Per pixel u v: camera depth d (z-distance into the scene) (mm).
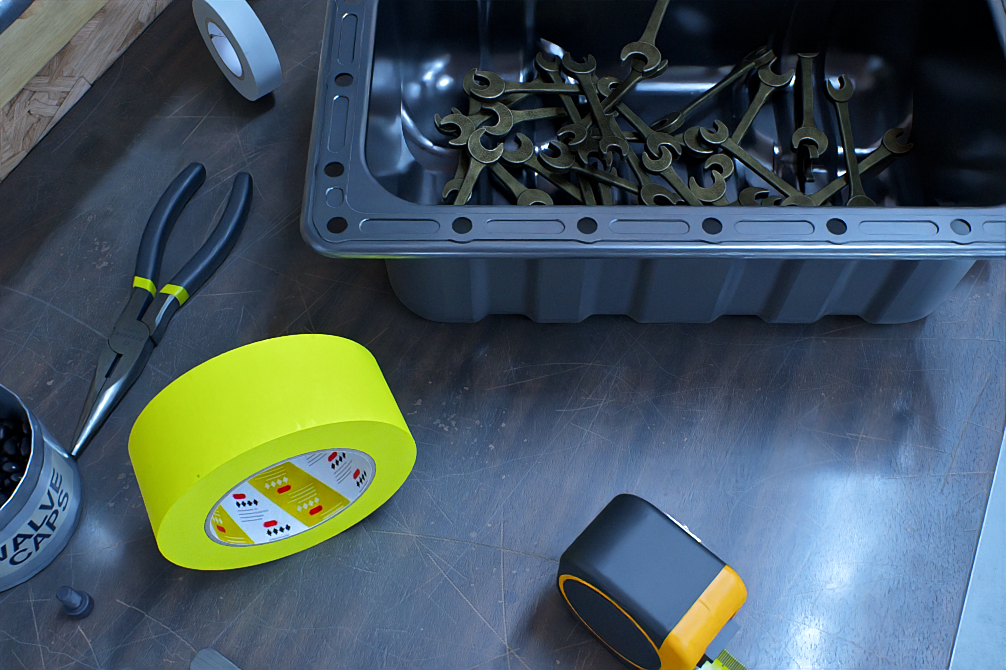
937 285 525
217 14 614
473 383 559
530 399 554
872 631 488
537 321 562
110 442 540
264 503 495
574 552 431
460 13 628
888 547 510
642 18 631
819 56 648
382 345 572
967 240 451
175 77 683
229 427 410
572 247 450
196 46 698
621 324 580
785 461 535
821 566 505
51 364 566
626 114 624
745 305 553
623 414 549
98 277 597
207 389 420
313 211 458
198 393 420
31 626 489
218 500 427
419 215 457
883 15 624
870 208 461
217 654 478
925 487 527
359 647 484
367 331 577
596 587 426
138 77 683
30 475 465
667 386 558
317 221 456
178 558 453
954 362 567
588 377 561
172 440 418
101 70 689
